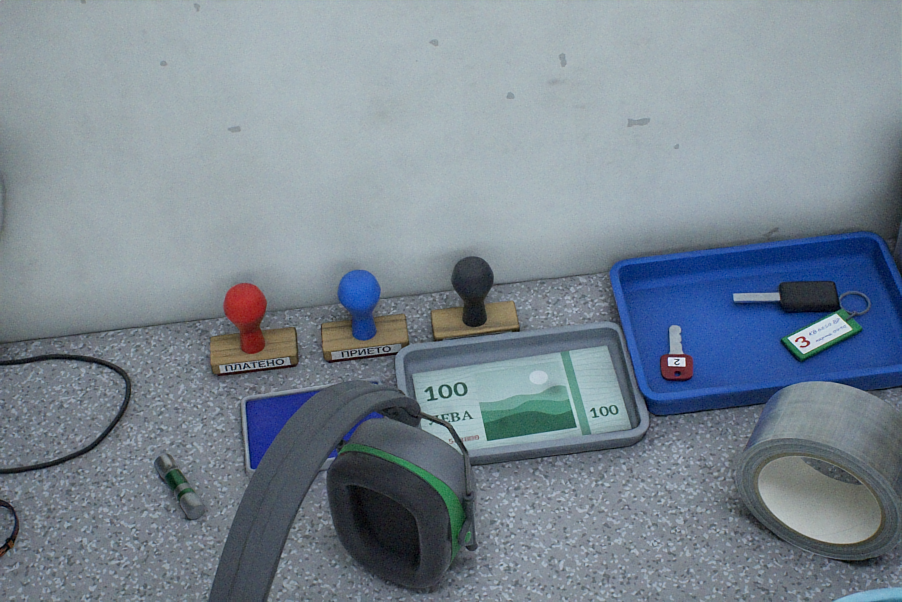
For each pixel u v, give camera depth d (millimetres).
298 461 807
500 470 1059
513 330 1127
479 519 1032
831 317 1128
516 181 1111
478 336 1118
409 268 1160
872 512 985
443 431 1078
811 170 1137
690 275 1166
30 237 1094
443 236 1141
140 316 1162
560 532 1023
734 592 986
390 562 991
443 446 942
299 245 1130
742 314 1142
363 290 1085
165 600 1001
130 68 1001
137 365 1138
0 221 1033
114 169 1059
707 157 1116
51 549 1031
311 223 1116
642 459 1060
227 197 1089
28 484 1069
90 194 1072
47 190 1065
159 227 1101
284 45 1003
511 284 1177
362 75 1027
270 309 1173
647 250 1177
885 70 1078
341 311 1166
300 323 1159
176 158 1059
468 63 1031
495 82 1045
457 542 962
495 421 1082
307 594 999
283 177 1082
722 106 1084
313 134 1058
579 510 1034
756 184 1141
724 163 1122
